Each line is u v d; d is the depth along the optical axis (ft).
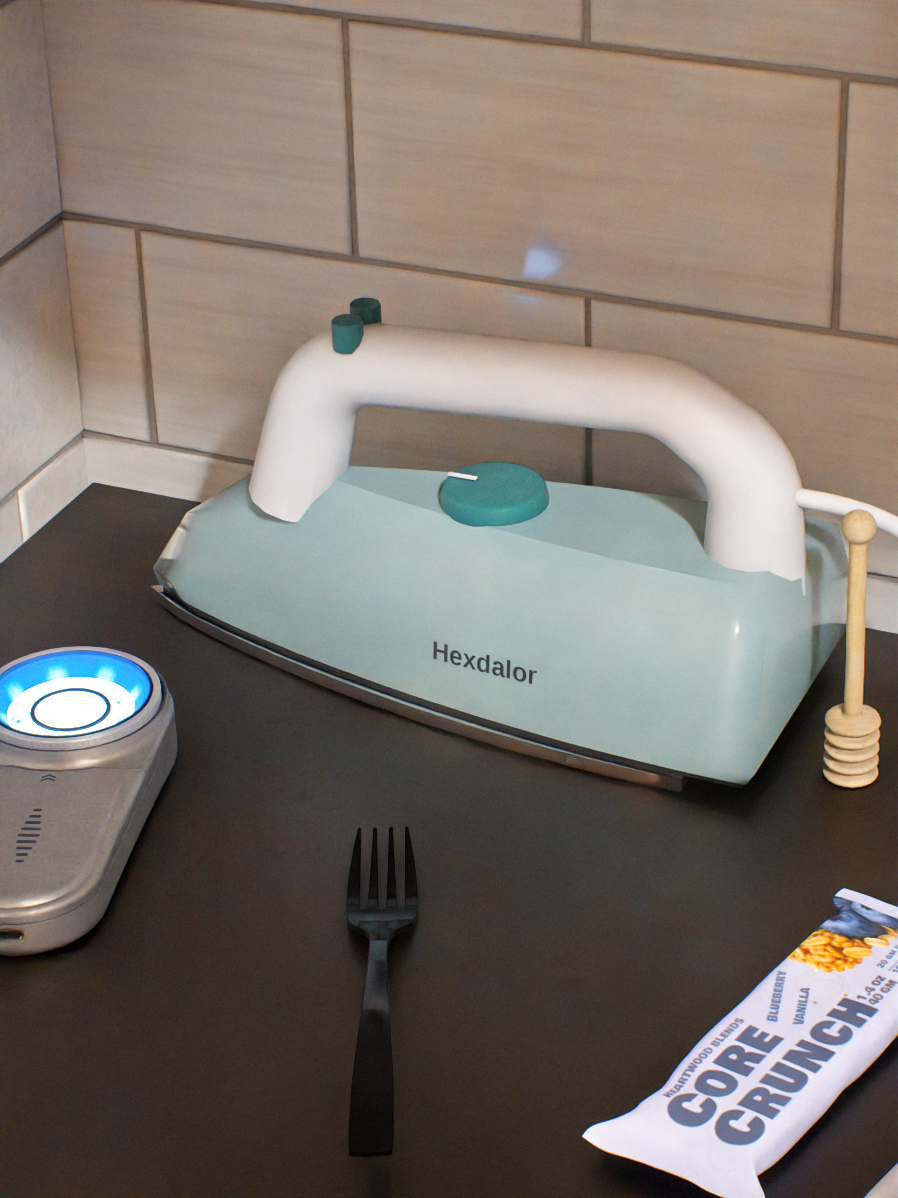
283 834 3.591
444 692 3.761
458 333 3.699
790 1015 3.182
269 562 3.881
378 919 3.419
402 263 4.009
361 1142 2.947
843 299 3.767
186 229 4.123
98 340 4.274
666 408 3.560
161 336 4.225
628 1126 3.062
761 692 3.544
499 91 3.826
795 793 3.637
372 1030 3.120
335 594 3.820
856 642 3.564
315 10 3.886
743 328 3.844
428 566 3.737
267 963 3.370
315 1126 3.125
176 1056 3.231
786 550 3.601
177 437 4.298
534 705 3.692
